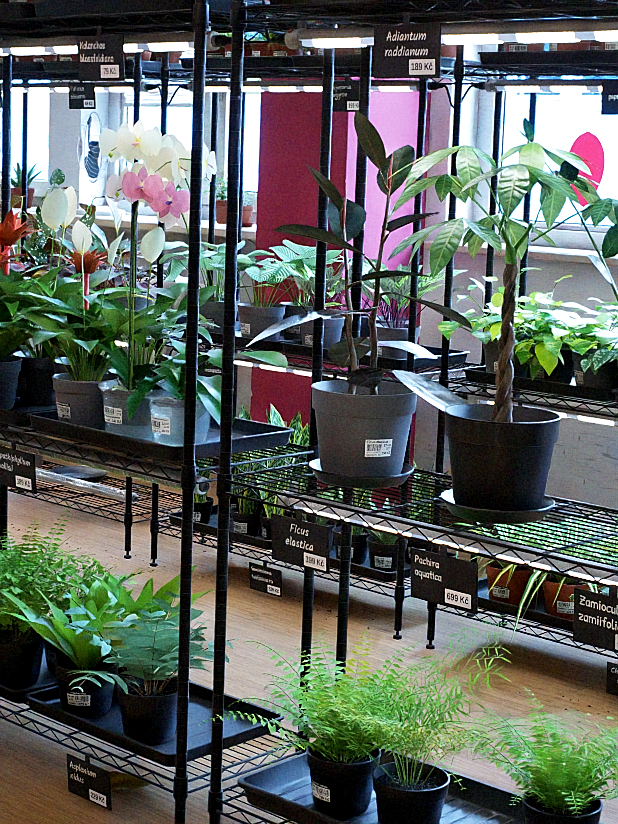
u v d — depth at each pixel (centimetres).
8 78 333.7
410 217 238.5
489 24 221.8
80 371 290.5
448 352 379.3
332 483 252.3
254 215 587.9
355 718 237.6
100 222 587.9
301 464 269.3
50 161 644.2
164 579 444.9
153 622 292.0
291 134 498.4
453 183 242.6
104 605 294.5
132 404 274.2
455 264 509.2
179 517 450.7
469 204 518.6
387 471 252.3
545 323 373.9
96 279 331.9
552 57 353.1
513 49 363.7
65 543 481.1
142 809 288.6
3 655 308.1
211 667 370.2
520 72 385.1
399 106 498.8
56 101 638.3
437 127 509.2
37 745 317.5
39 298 294.8
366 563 417.6
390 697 253.4
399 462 254.1
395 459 252.8
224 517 255.9
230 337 251.4
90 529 500.0
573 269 479.1
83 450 289.6
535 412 240.5
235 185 247.7
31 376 315.7
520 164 216.9
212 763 262.6
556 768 236.9
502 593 379.2
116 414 278.7
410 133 504.5
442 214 511.0
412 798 242.8
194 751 277.5
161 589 312.5
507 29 219.2
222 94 590.8
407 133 503.4
